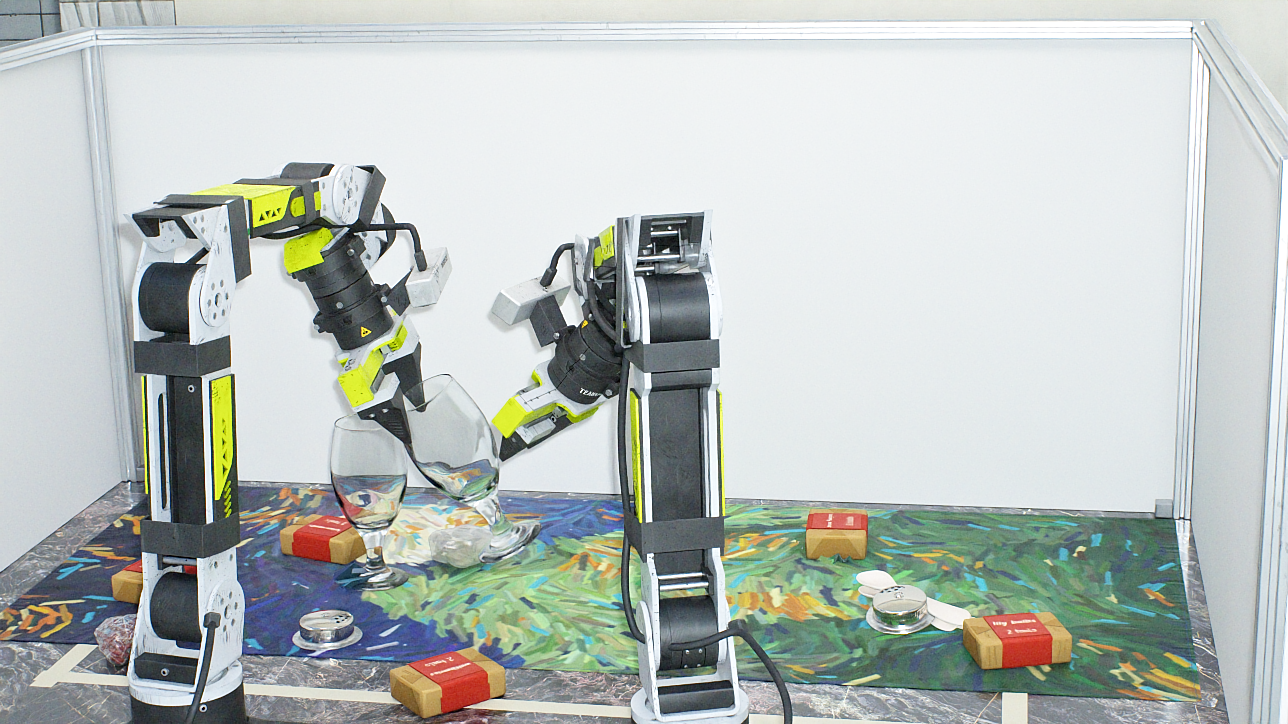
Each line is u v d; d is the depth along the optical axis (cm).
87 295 247.9
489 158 240.7
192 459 173.1
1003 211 231.3
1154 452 235.3
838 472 242.9
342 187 187.2
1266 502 142.8
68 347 243.3
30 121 232.6
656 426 163.3
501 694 192.8
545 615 212.0
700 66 233.3
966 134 229.8
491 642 205.5
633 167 237.8
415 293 188.8
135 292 166.9
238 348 252.9
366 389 187.6
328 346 250.6
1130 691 190.0
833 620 208.6
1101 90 225.8
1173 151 226.1
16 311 230.5
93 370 250.0
